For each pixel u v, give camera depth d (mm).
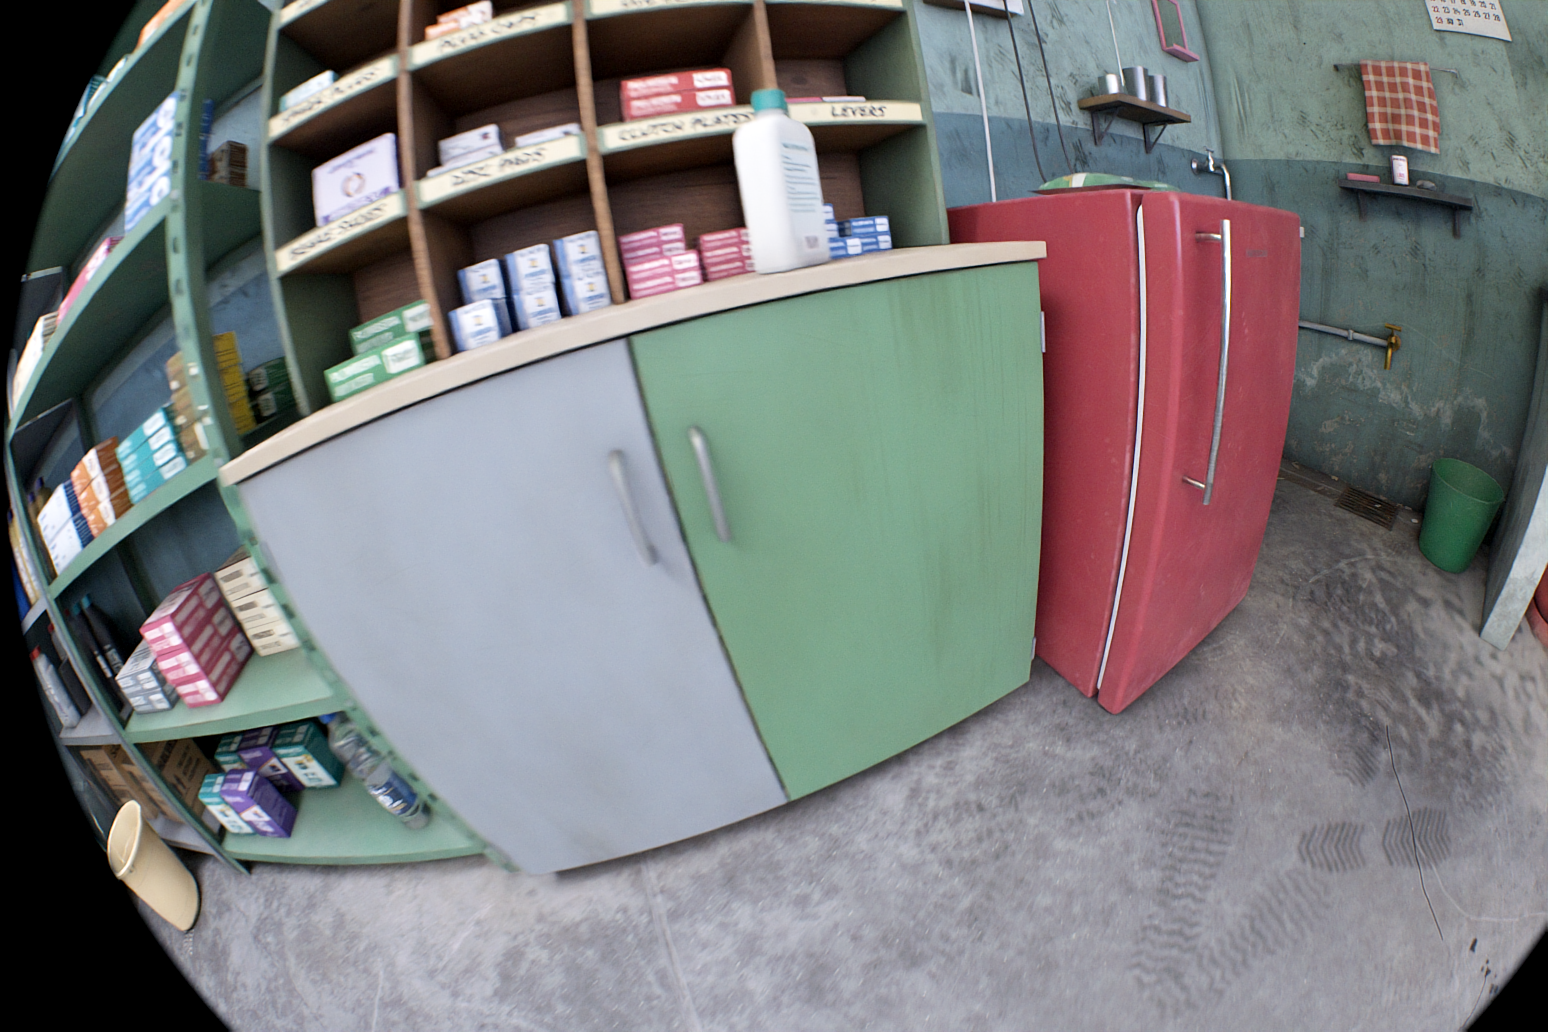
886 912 532
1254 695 704
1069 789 665
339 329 485
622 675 495
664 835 595
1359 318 1038
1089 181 610
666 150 559
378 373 449
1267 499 774
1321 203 1028
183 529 403
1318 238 1086
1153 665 730
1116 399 597
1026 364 596
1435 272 730
